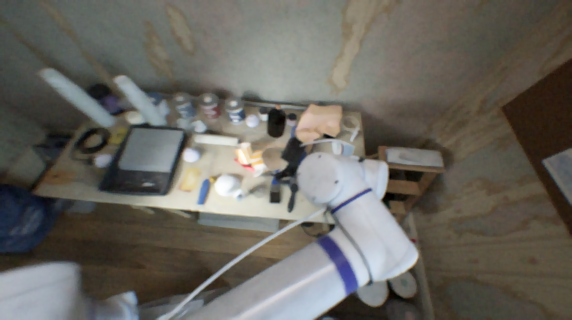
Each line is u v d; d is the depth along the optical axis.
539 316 0.766
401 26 0.823
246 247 1.584
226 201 0.953
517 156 0.891
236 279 1.480
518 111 0.899
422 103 1.183
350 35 0.873
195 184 0.984
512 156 0.911
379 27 0.834
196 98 1.219
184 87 1.232
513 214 0.885
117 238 1.576
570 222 0.703
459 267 1.126
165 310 0.899
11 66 1.200
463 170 1.160
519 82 0.911
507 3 0.726
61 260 1.491
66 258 1.498
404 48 0.903
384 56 0.944
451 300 1.158
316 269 0.305
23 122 1.667
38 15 0.912
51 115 1.637
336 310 1.418
